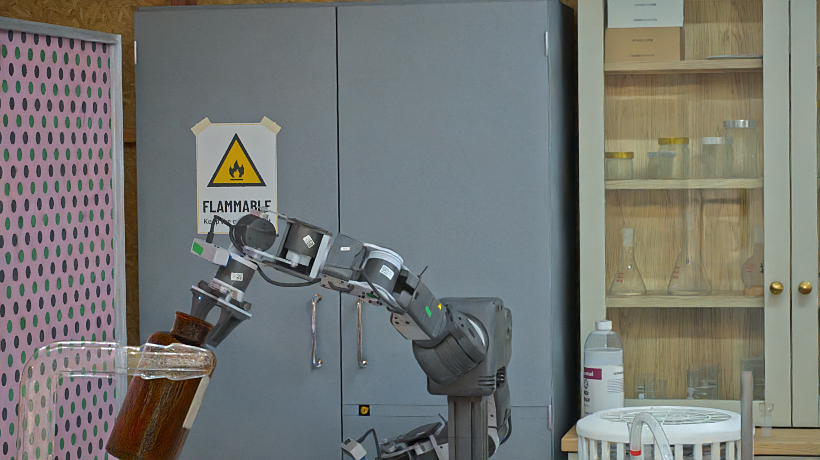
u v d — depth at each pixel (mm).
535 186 4403
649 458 2623
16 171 3889
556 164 4507
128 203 5156
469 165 4429
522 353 4423
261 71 4511
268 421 4540
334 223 4493
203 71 4537
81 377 4220
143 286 4584
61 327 4112
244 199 4530
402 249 4466
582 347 4556
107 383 4370
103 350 4347
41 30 3962
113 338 4408
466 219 4435
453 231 4442
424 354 3512
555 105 4494
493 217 4424
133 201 5153
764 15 4449
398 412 4482
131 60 5139
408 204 4459
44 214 4026
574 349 4812
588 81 4529
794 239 4456
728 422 2639
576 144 4930
